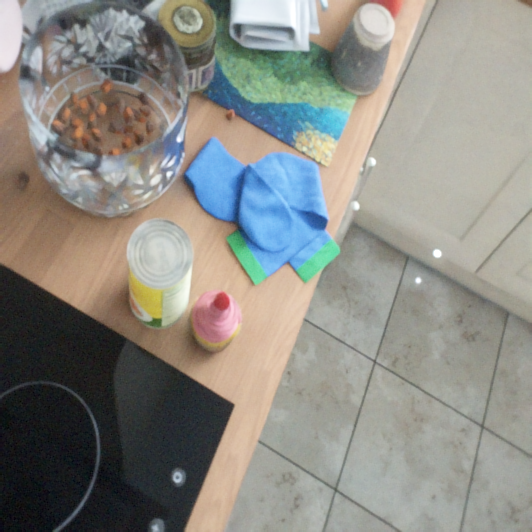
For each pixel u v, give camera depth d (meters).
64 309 0.787
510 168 1.498
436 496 1.709
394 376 1.820
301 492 1.656
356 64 0.957
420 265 1.975
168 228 0.744
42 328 0.774
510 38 1.267
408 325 1.889
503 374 1.876
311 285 0.858
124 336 0.787
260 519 1.616
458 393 1.831
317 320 1.849
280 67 0.993
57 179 0.768
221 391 0.783
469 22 1.281
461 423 1.797
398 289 1.932
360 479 1.693
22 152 0.868
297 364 1.788
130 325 0.798
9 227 0.824
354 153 0.954
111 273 0.821
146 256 0.726
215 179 0.892
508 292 1.800
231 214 0.876
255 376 0.797
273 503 1.635
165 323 0.791
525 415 1.837
